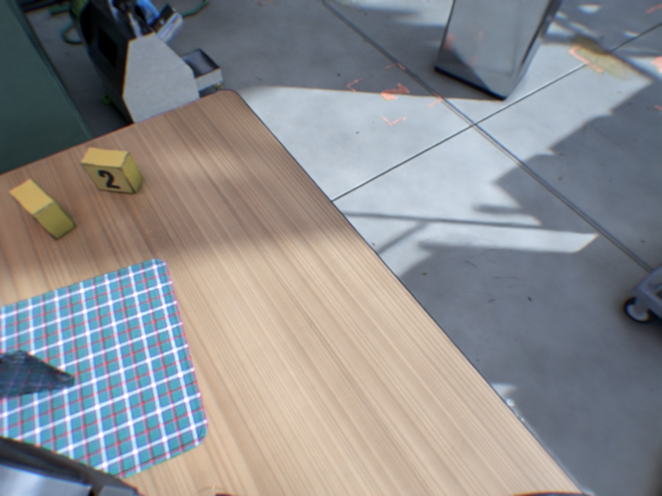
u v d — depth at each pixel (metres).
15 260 0.649
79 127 0.989
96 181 0.706
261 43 2.216
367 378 0.574
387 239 1.579
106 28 1.508
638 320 1.416
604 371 1.341
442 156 1.825
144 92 1.579
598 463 1.196
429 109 1.987
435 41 2.292
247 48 2.187
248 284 0.644
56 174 0.744
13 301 0.613
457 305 1.445
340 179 1.730
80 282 0.630
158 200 0.723
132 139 0.798
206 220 0.704
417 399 0.562
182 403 0.544
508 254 1.566
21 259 0.651
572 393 1.299
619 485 1.169
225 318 0.613
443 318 1.416
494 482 0.513
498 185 1.748
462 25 1.894
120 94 1.547
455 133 1.909
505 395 1.288
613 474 1.183
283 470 0.511
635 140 1.928
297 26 2.314
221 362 0.578
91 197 0.720
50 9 2.249
